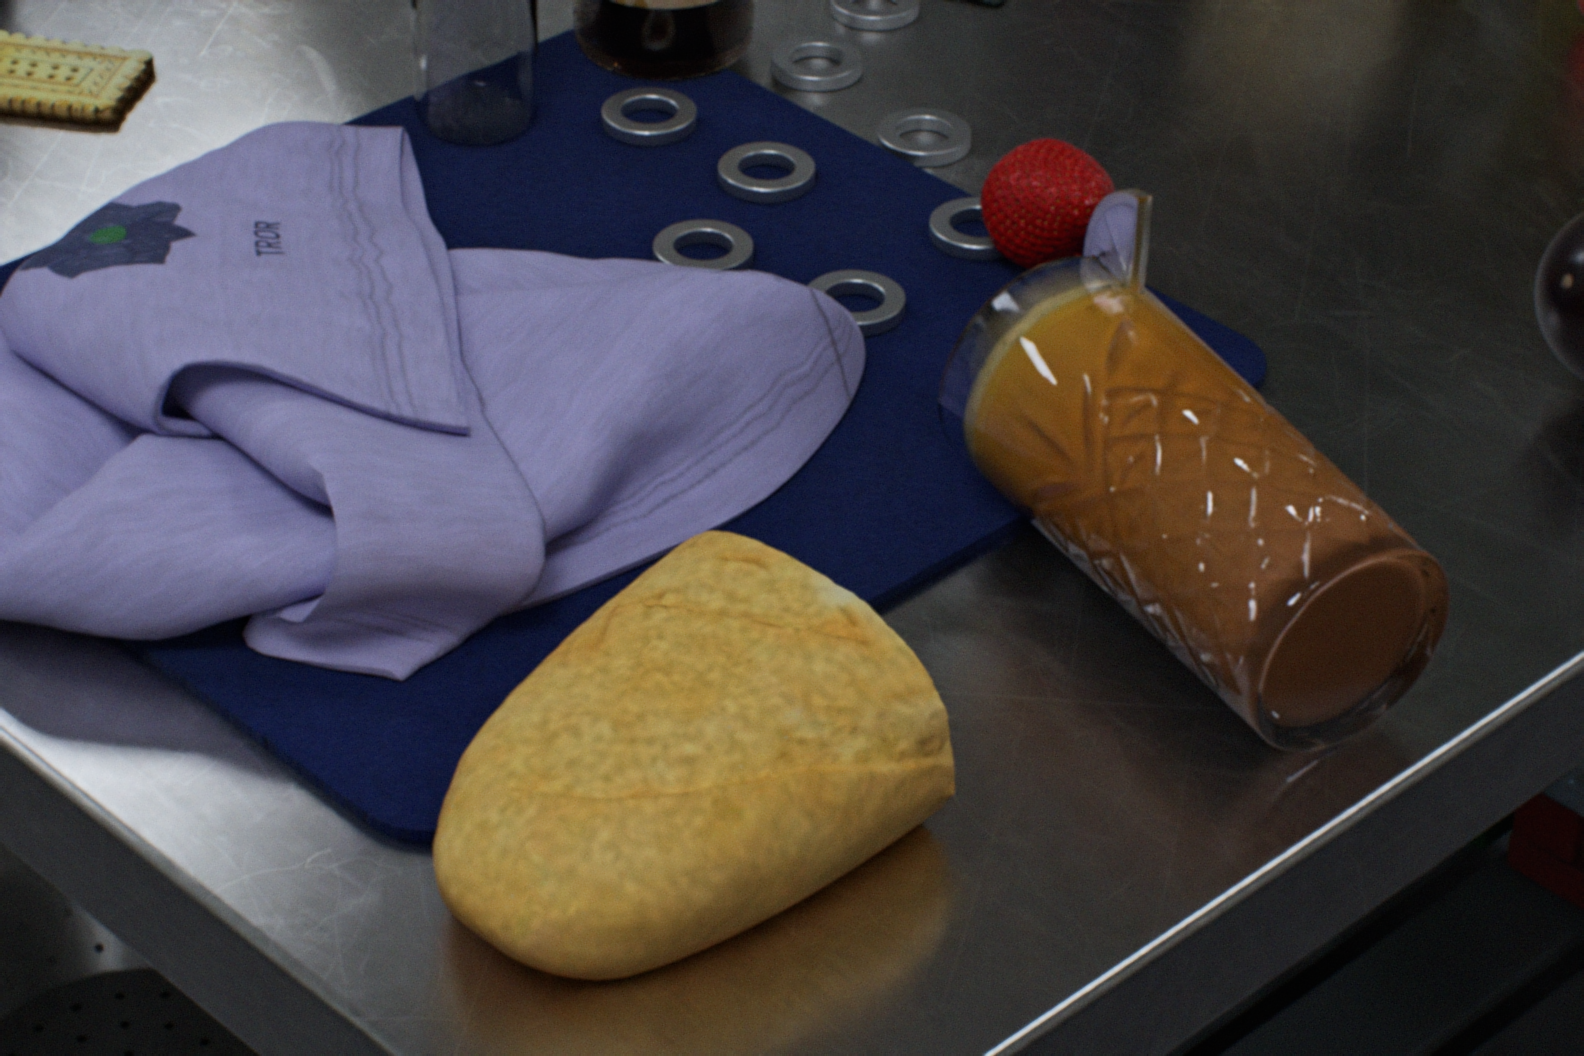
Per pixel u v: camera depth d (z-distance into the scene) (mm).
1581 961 2271
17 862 1801
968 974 901
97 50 1254
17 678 988
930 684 921
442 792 947
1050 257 1137
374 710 973
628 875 879
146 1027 1775
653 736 895
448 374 1045
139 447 1000
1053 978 901
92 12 1290
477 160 1205
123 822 941
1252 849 941
